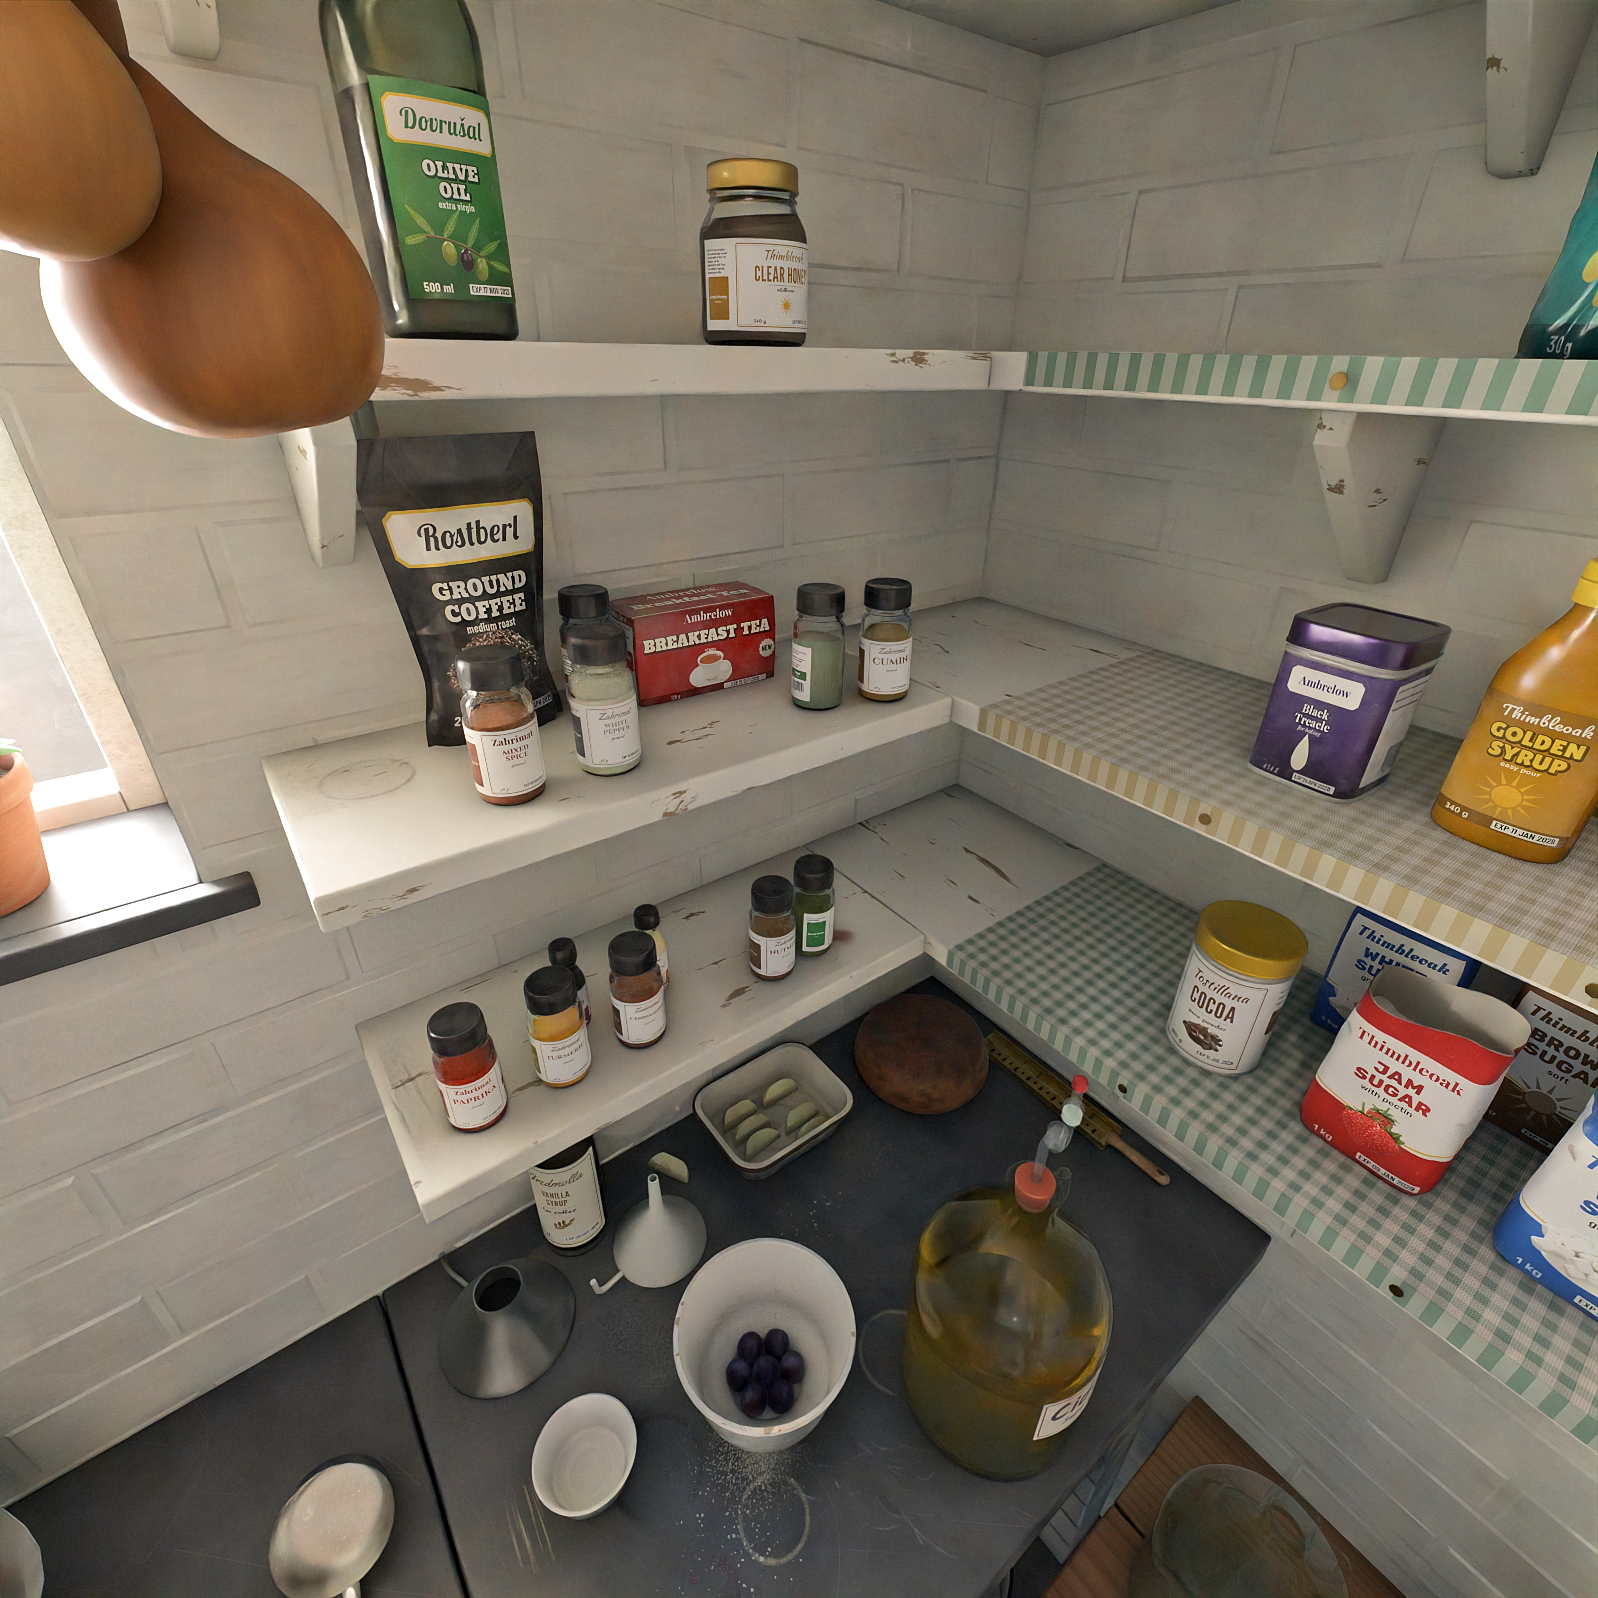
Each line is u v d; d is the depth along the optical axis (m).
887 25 0.654
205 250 0.152
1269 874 0.811
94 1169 0.632
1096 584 0.874
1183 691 0.730
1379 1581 0.938
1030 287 0.838
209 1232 0.712
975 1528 0.696
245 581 0.539
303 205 0.168
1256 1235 0.932
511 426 0.601
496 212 0.403
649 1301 0.856
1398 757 0.616
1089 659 0.804
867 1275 0.884
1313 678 0.539
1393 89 0.573
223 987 0.635
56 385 0.451
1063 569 0.903
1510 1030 0.555
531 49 0.520
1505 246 0.551
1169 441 0.768
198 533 0.515
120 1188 0.648
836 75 0.644
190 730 0.554
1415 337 0.602
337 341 0.174
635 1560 0.673
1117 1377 0.800
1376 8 0.569
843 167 0.680
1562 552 0.572
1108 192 0.749
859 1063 1.101
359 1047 0.731
